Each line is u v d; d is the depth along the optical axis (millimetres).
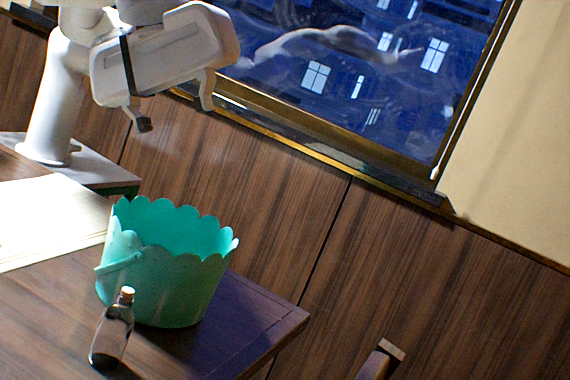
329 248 1605
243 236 1694
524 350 1451
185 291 873
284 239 1650
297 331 1057
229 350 898
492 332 1474
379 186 1538
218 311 994
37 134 1441
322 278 1620
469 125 1462
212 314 978
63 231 1056
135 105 793
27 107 1928
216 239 1004
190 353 856
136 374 771
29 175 1229
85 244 1040
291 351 1674
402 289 1545
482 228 1457
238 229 1697
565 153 1392
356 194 1565
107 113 1820
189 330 910
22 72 1922
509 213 1448
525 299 1439
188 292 877
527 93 1409
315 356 1649
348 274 1593
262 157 1650
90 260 998
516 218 1443
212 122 1695
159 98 1750
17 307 811
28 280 879
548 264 1411
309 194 1611
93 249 1037
